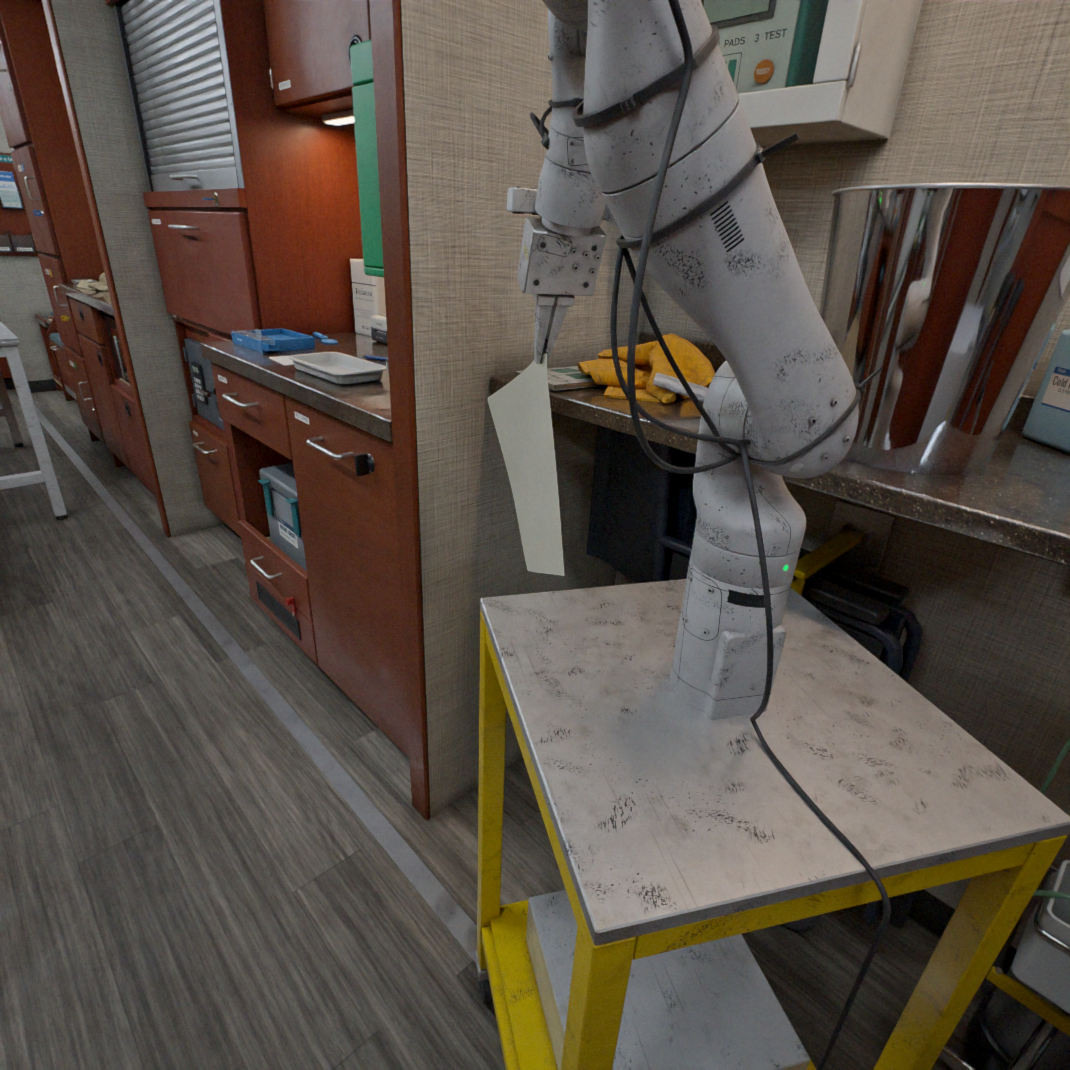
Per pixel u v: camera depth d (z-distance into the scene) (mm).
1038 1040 899
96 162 2088
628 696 626
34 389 4686
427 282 970
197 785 1497
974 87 870
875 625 953
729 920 448
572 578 1499
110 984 1101
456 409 1092
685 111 340
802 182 1060
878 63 860
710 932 449
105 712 1704
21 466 3322
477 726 1444
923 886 497
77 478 3203
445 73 879
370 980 1125
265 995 1096
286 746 1620
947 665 1095
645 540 1266
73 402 4492
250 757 1582
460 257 995
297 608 1745
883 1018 1104
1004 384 673
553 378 1058
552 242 684
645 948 437
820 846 478
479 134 945
